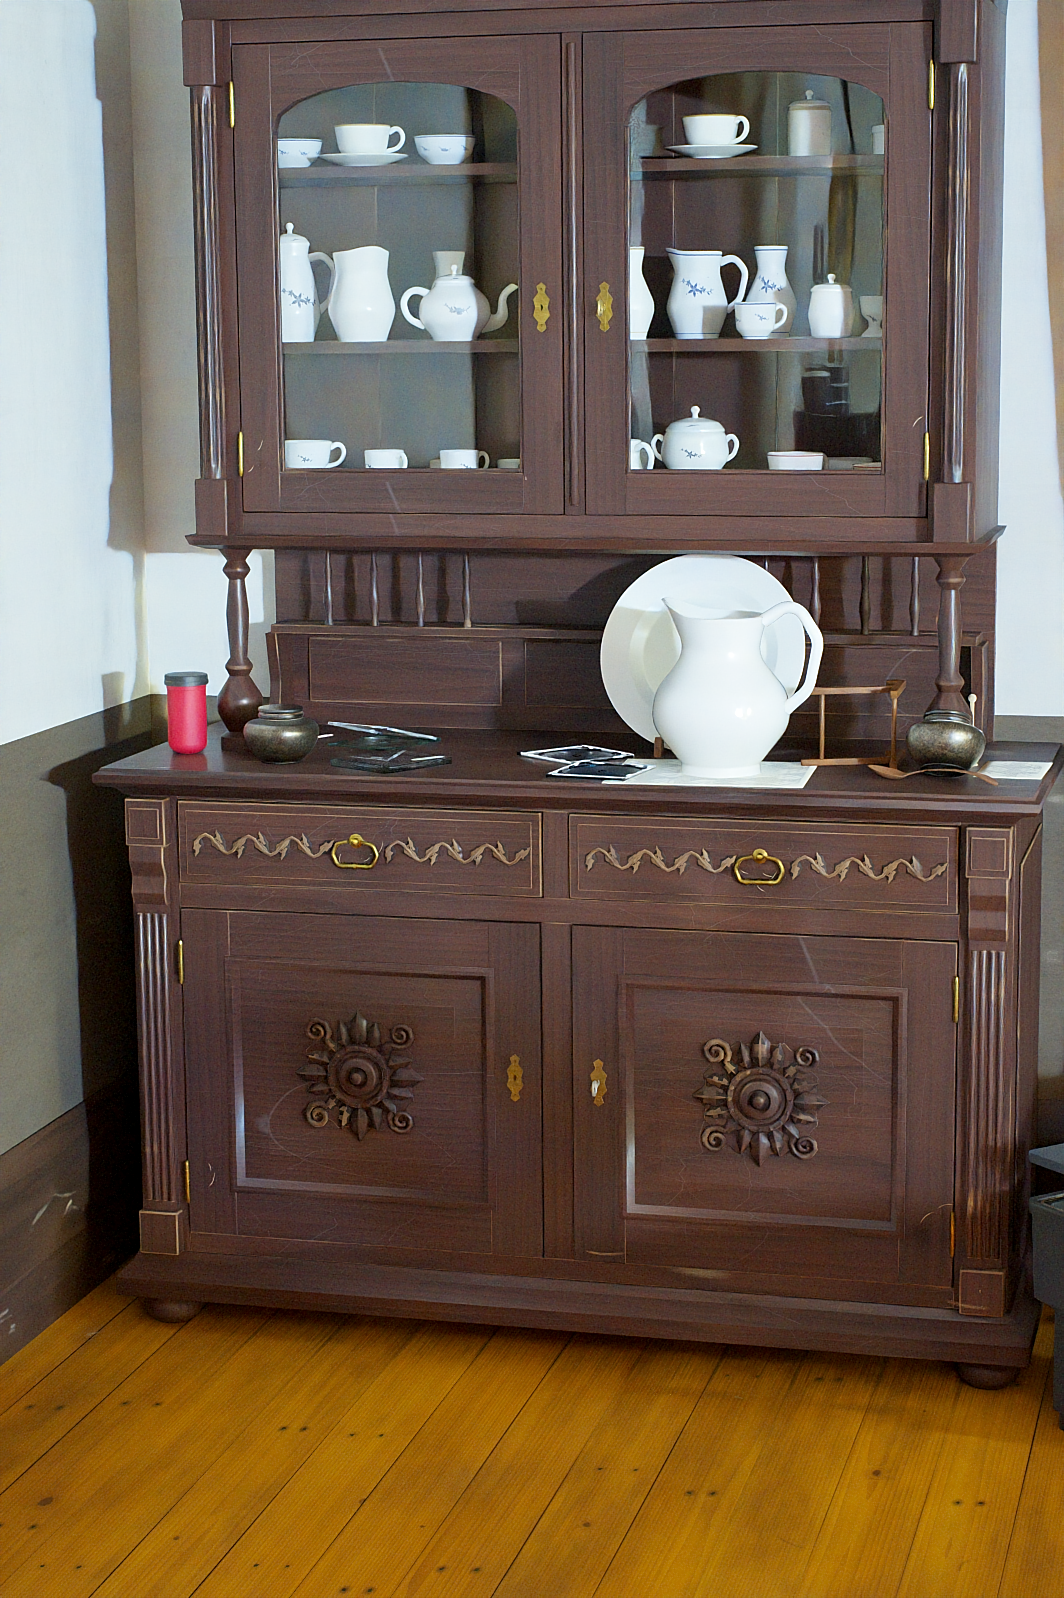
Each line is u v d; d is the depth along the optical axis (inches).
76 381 187.16
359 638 194.78
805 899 170.49
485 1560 150.51
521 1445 165.71
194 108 177.22
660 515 175.28
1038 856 181.29
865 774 173.29
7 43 175.56
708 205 184.80
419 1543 152.66
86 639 190.06
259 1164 182.26
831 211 182.96
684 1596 146.07
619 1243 176.93
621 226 172.46
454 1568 149.59
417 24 173.70
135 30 193.63
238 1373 177.40
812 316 174.38
